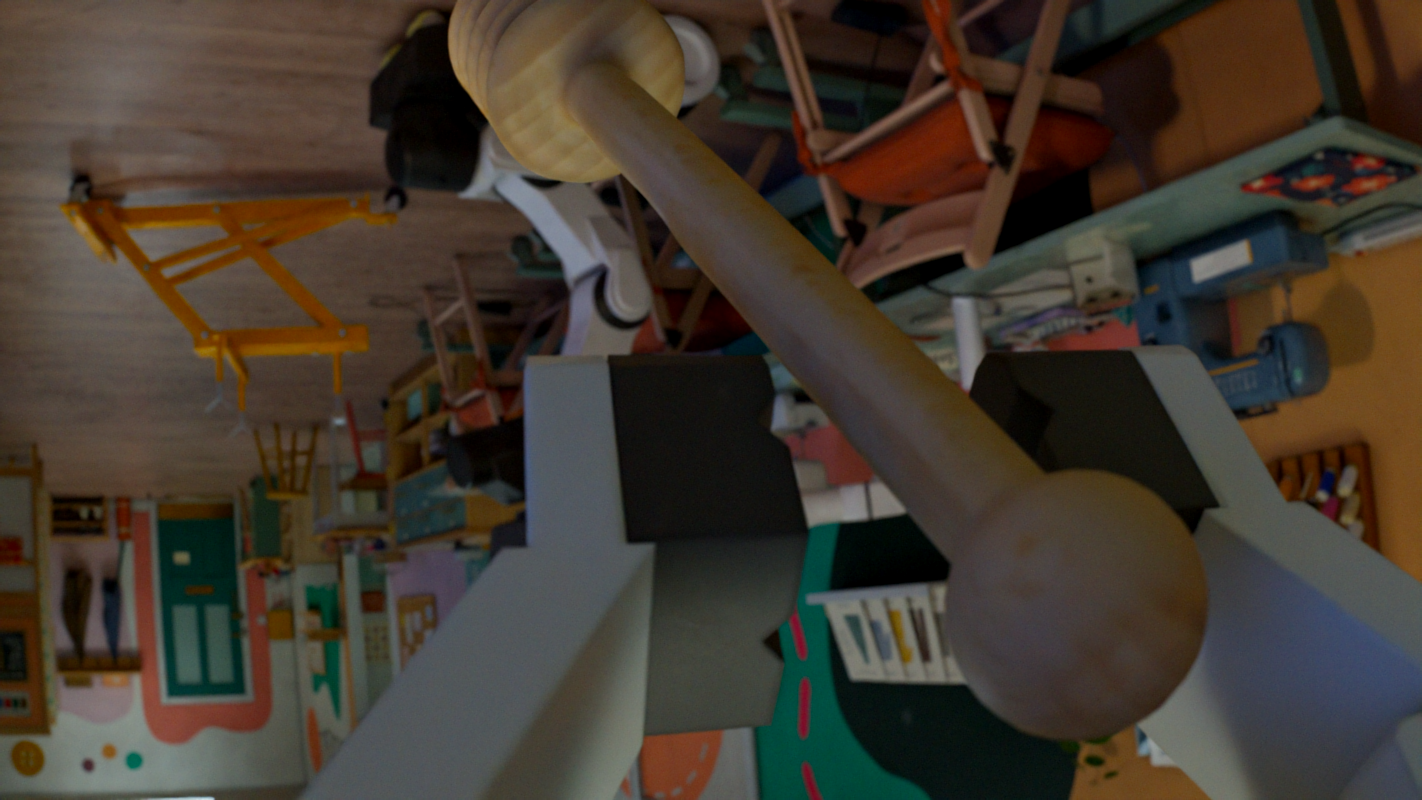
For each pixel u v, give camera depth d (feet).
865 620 10.586
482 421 14.291
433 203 11.909
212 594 37.548
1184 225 5.817
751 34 8.652
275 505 32.754
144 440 25.047
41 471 26.868
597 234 8.492
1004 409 0.244
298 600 37.627
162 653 36.234
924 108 6.565
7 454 25.608
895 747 10.526
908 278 8.873
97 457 27.082
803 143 7.300
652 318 10.027
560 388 0.225
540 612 0.182
